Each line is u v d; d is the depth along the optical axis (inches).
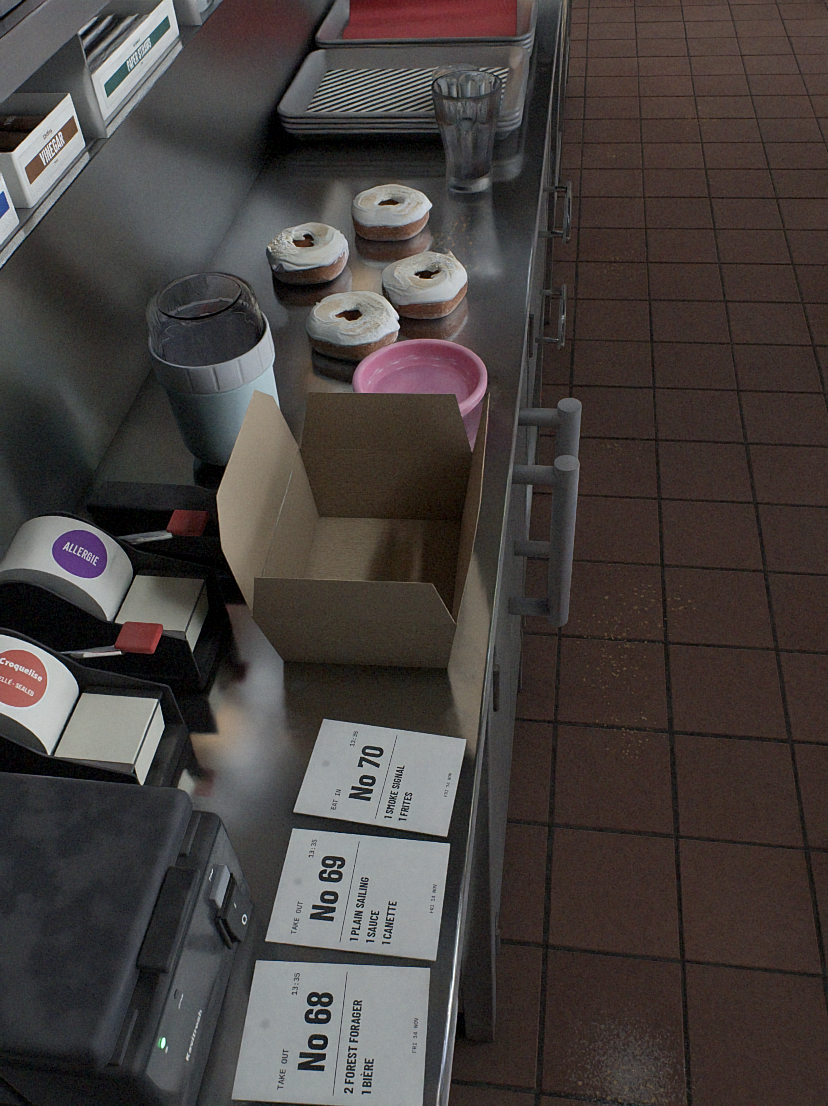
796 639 72.47
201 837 20.11
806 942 56.99
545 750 67.10
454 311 40.54
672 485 84.87
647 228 116.44
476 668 27.61
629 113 139.47
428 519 31.91
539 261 60.23
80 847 19.16
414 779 25.20
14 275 29.02
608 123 137.55
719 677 70.47
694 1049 53.38
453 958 21.99
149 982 18.10
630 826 62.79
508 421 35.26
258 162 50.73
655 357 98.08
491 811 37.01
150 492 30.68
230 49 45.78
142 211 37.40
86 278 33.35
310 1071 20.49
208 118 43.54
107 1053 16.72
